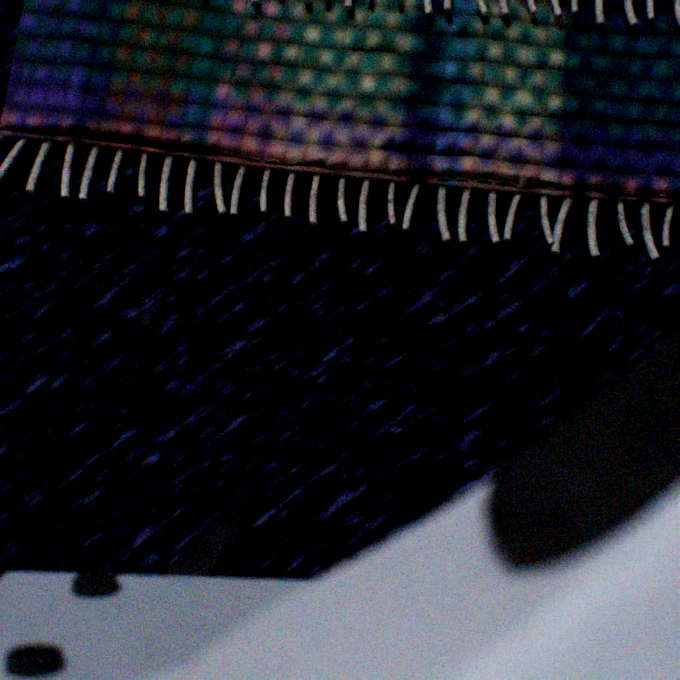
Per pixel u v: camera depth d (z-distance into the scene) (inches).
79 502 15.76
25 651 4.85
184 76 16.65
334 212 16.51
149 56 16.73
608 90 16.45
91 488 15.79
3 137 16.62
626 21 16.74
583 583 2.21
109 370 16.12
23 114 16.60
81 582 5.82
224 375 16.07
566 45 16.66
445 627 2.43
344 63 16.64
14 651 4.84
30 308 16.33
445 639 2.36
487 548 2.80
